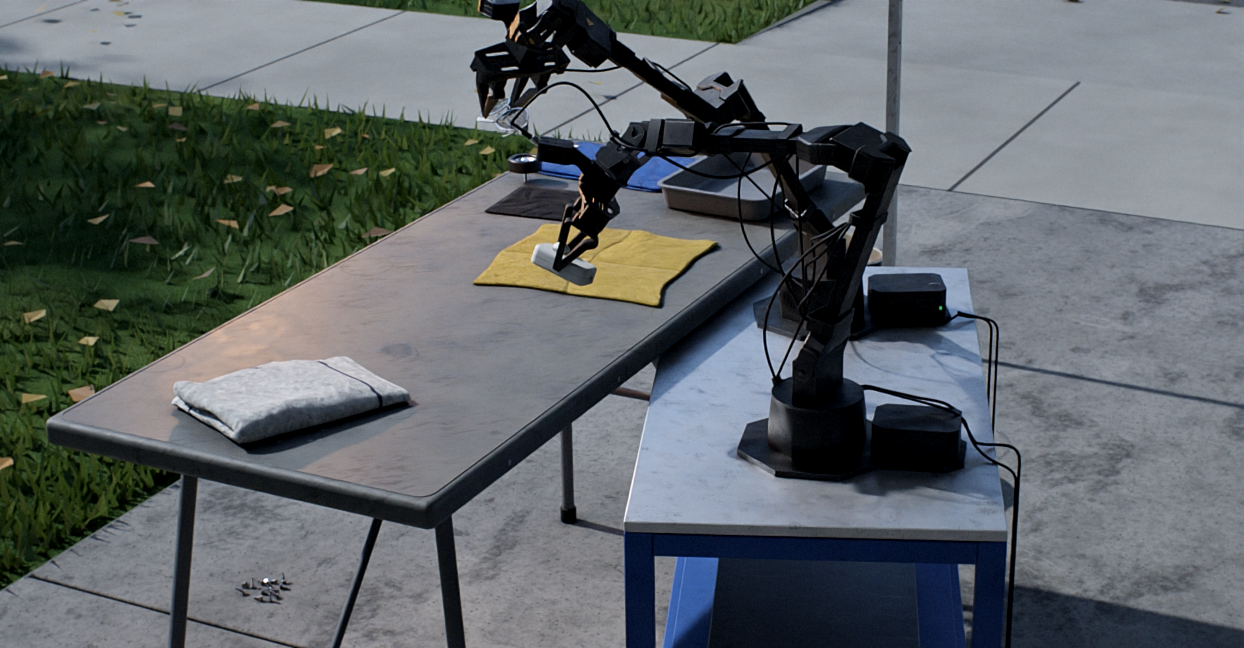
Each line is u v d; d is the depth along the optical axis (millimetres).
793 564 3405
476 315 3271
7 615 3943
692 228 3640
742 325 3348
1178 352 5059
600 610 3936
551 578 4056
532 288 3378
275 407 2852
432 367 3079
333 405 2891
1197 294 5420
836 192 3814
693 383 3134
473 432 2864
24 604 3982
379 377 3009
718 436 2958
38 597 4007
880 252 5607
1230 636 3801
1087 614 3889
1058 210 6065
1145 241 5806
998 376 4940
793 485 2808
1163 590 3967
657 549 2731
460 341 3172
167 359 3123
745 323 3356
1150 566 4057
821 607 3272
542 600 3975
